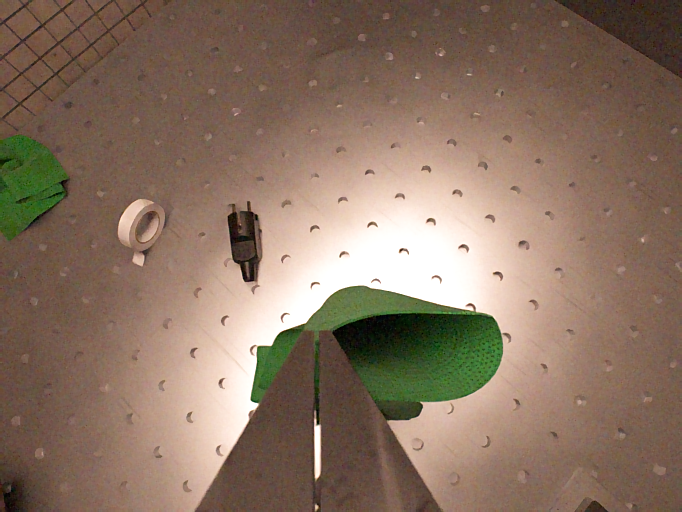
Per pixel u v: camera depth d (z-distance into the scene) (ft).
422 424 1.549
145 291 1.763
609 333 1.593
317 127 1.930
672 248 1.664
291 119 1.937
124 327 1.721
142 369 1.669
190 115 1.979
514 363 1.586
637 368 1.552
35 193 1.857
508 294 1.658
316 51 2.033
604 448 1.486
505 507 1.457
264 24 2.099
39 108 3.355
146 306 1.739
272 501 0.195
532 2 2.034
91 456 1.591
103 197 1.891
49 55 3.141
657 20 5.496
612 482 1.455
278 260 1.757
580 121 1.842
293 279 1.731
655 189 1.736
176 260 1.786
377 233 1.761
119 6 3.093
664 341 1.571
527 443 1.508
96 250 1.823
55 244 1.843
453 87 1.929
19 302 1.780
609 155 1.790
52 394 1.664
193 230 1.818
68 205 1.892
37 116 2.040
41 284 1.796
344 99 1.948
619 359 1.565
